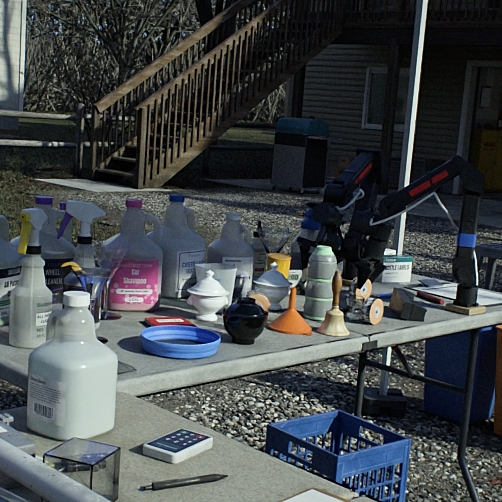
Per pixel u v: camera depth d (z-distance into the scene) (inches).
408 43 587.95
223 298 97.31
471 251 110.05
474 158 667.46
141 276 98.82
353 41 618.18
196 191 541.62
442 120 654.97
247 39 564.96
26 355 80.38
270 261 107.76
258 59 603.37
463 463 124.28
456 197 624.69
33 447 53.98
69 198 458.33
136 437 63.11
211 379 82.03
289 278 114.02
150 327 87.50
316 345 91.41
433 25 573.46
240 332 88.18
